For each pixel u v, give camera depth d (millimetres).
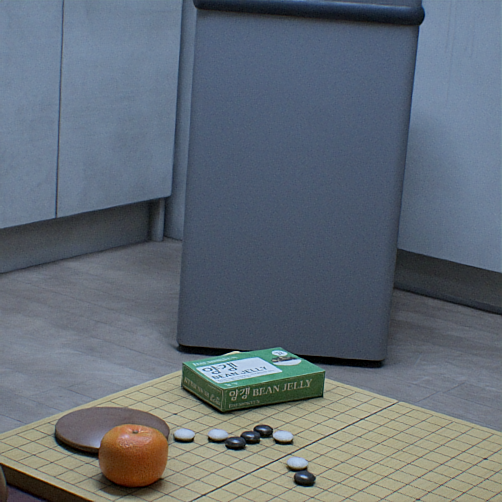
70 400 2120
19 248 2817
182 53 3070
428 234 2759
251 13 2219
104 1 2794
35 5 2641
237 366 1450
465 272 2796
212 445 1310
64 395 2139
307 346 2359
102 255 2984
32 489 1216
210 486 1217
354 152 2270
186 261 2334
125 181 2966
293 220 2303
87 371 2254
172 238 3179
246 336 2359
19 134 2679
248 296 2340
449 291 2826
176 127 3116
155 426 1310
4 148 2654
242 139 2272
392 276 2333
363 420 1402
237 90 2251
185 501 1183
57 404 2099
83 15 2754
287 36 2226
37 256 2865
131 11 2867
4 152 2656
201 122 2267
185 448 1298
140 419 1315
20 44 2631
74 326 2483
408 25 2214
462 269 2799
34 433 1308
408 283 2882
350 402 1451
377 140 2263
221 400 1390
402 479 1263
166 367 2301
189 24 3044
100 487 1199
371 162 2273
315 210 2298
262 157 2278
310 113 2256
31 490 1217
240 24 2224
